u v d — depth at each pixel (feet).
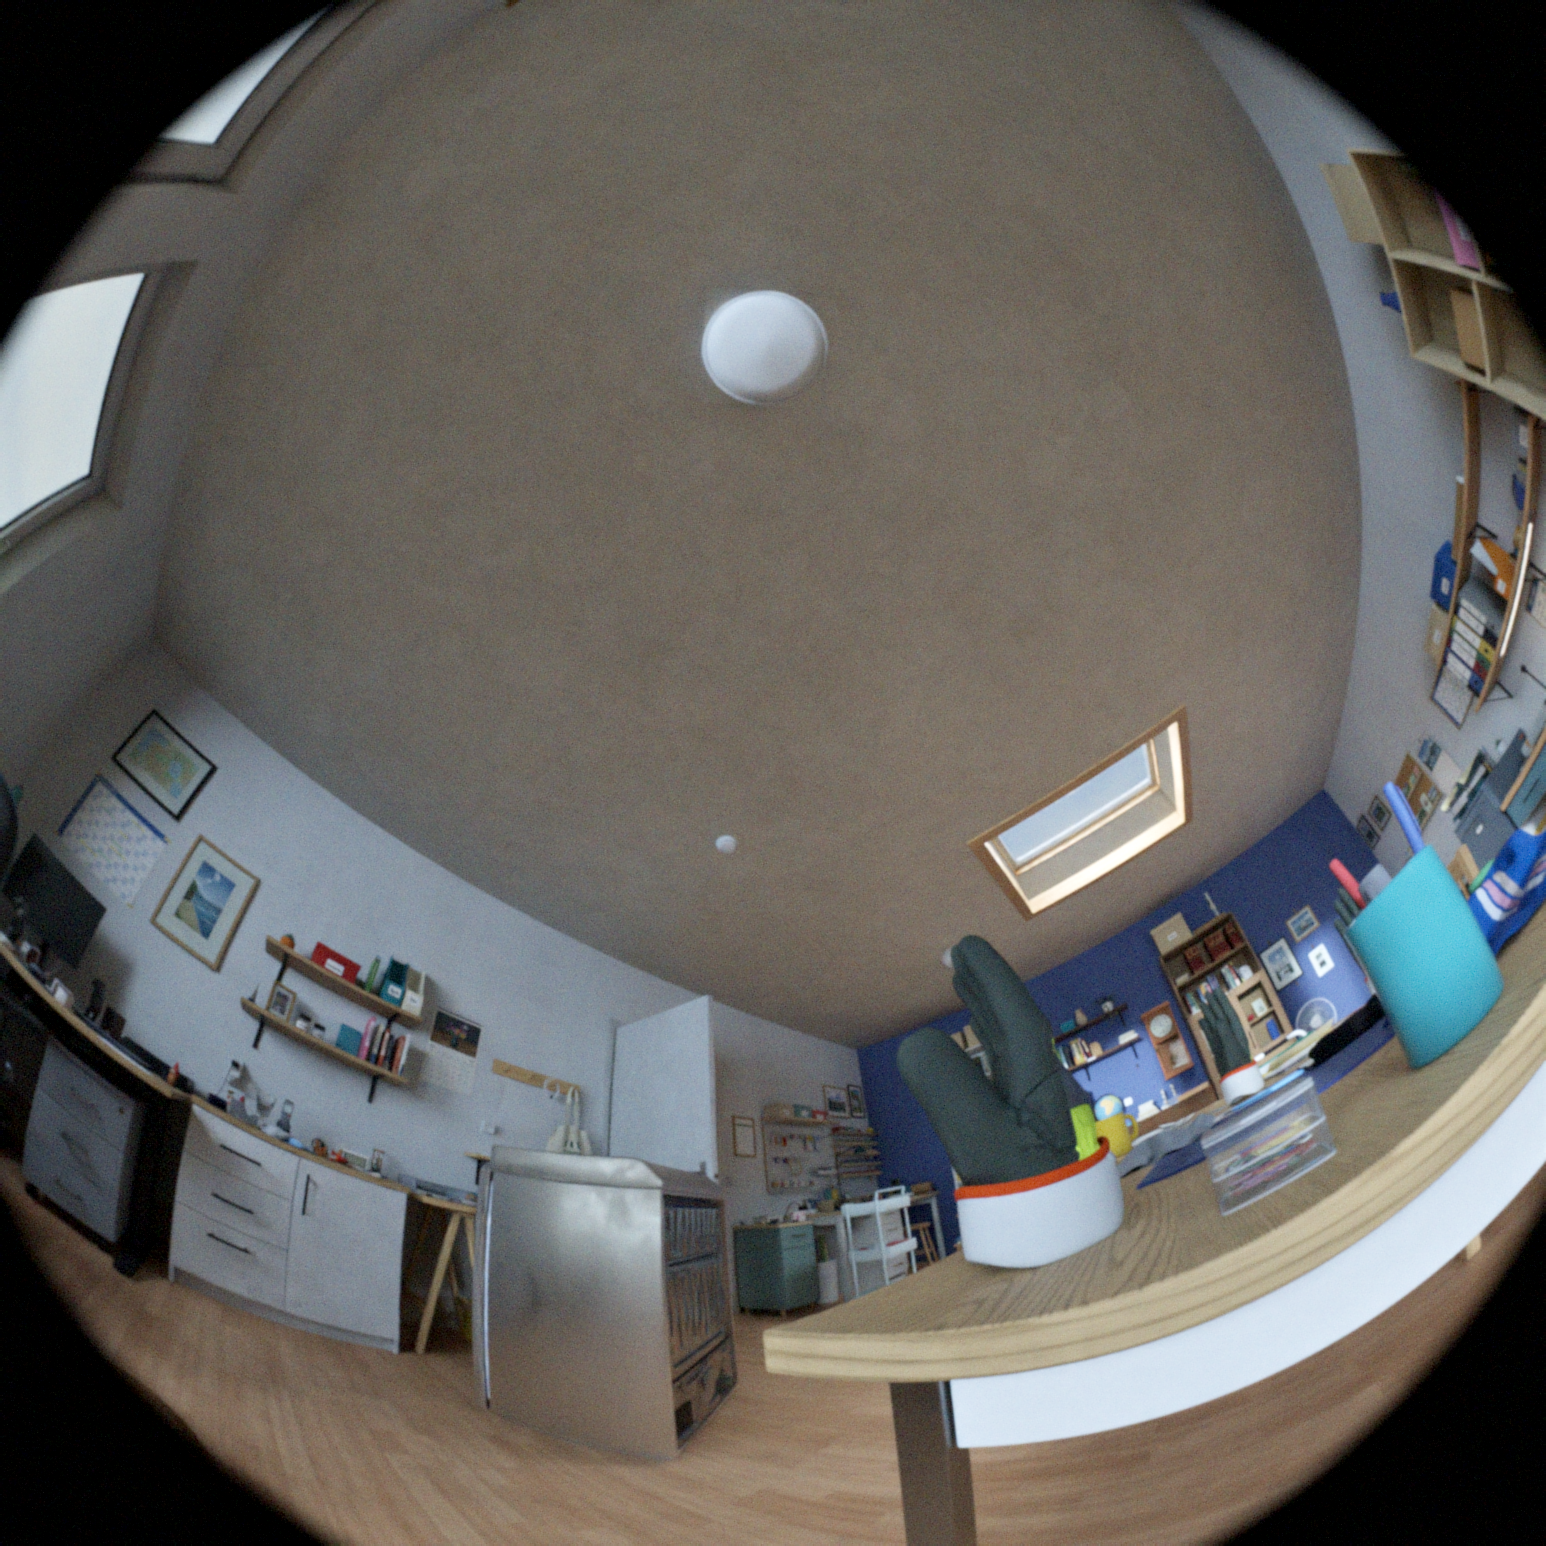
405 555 4.768
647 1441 1.512
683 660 6.251
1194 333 3.164
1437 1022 0.225
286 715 5.889
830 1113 13.858
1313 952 8.159
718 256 3.134
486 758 6.978
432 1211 4.492
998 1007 0.985
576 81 1.273
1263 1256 0.198
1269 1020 8.142
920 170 2.386
